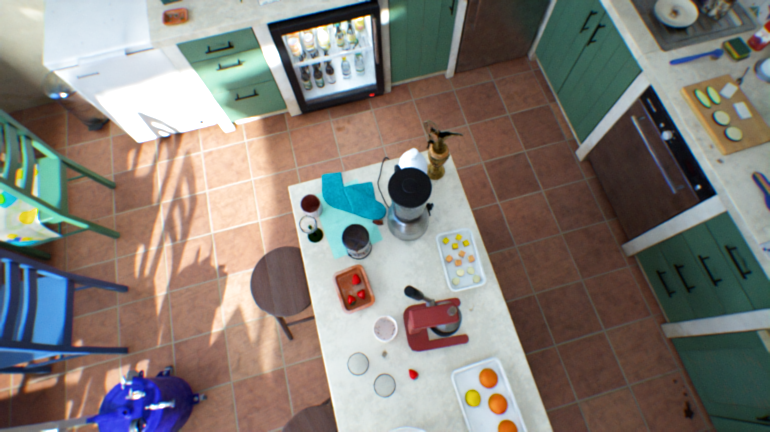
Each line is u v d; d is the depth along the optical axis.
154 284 2.567
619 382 2.320
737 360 1.941
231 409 2.311
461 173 2.791
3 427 2.302
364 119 2.954
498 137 2.882
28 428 1.727
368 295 1.599
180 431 2.279
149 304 2.524
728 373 2.007
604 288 2.503
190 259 2.618
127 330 2.473
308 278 1.632
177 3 2.152
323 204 1.740
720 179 1.745
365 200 1.724
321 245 1.678
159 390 1.999
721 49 1.980
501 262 2.573
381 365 1.514
